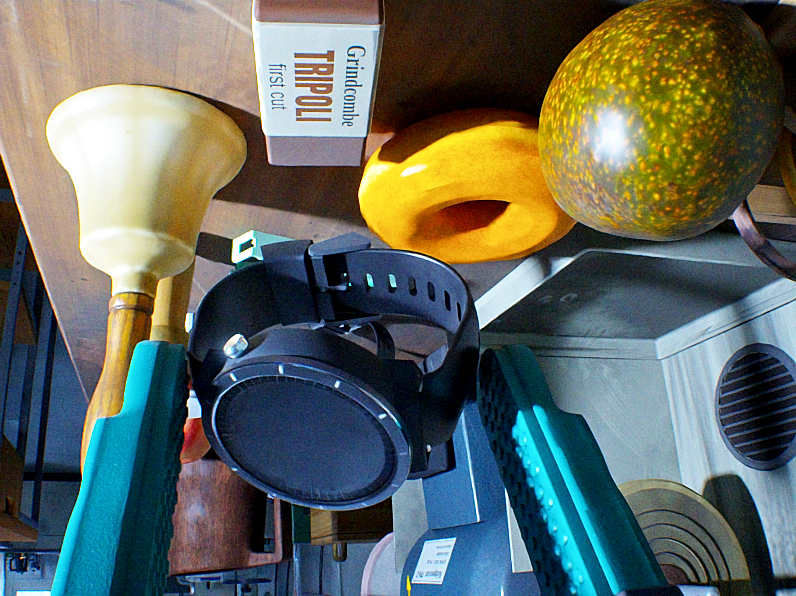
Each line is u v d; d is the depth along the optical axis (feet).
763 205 0.966
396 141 0.919
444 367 0.489
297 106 0.740
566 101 0.664
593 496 0.423
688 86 0.592
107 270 0.874
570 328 1.842
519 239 1.053
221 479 2.320
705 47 0.602
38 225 1.159
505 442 0.509
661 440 1.892
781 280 1.580
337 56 0.669
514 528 1.664
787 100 0.772
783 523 1.527
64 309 1.537
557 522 0.418
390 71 0.849
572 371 1.878
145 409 0.438
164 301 1.140
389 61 0.832
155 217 0.848
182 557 2.250
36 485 7.364
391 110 0.925
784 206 0.975
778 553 1.531
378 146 1.005
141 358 0.481
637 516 1.441
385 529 3.864
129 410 0.437
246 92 0.870
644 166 0.610
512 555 1.639
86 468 0.393
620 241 1.235
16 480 5.362
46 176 1.016
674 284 1.574
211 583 9.229
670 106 0.593
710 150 0.597
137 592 0.333
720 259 1.304
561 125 0.670
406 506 2.497
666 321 1.837
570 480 0.434
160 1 0.713
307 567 8.089
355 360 0.464
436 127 0.888
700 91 0.591
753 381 1.651
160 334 1.110
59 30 0.737
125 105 0.834
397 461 0.482
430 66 0.845
